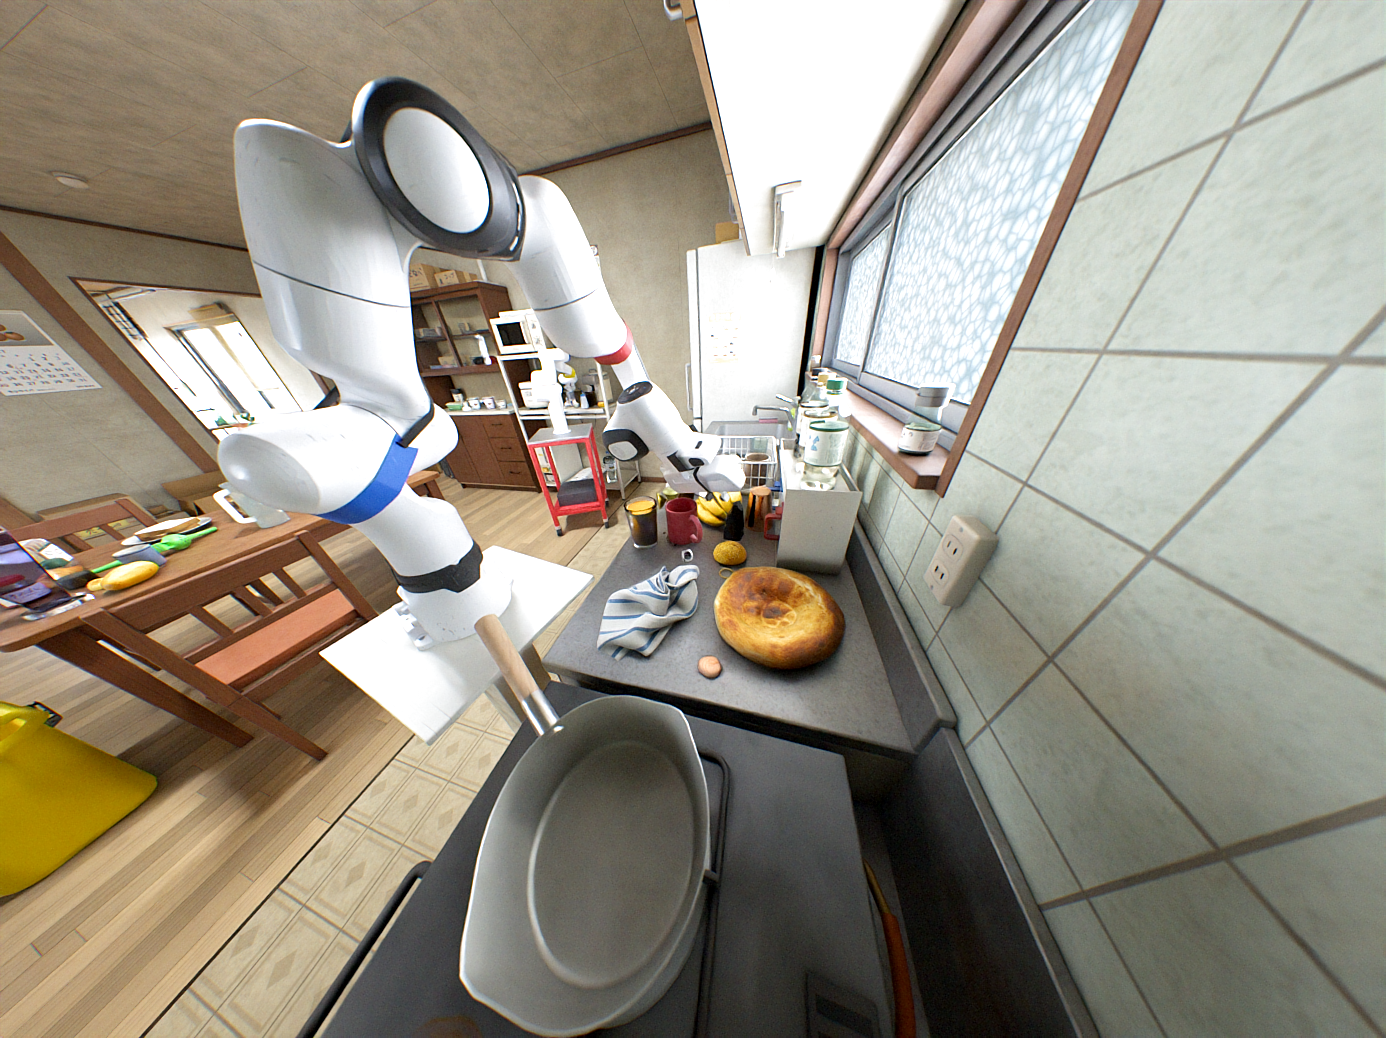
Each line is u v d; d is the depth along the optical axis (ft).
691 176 6.128
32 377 6.866
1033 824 0.723
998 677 0.854
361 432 1.164
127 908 2.619
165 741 3.834
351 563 7.126
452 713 1.326
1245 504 0.445
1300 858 0.381
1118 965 0.548
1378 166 0.365
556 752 1.002
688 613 1.760
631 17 3.781
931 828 1.027
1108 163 0.669
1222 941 0.436
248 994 2.211
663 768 1.052
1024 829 0.744
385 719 3.885
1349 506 0.367
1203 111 0.523
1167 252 0.557
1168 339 0.546
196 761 3.605
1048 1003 0.621
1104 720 0.598
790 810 1.024
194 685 2.684
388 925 2.442
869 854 1.301
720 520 2.612
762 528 2.509
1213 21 0.519
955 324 1.573
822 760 1.139
